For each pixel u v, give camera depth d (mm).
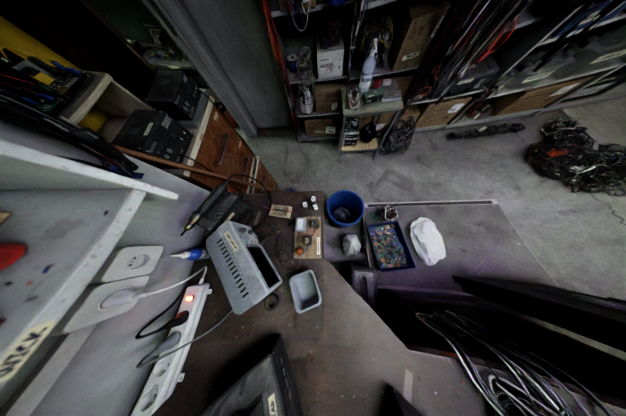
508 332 1052
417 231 1177
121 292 390
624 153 1407
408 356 449
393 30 1168
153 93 607
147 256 441
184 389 477
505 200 1430
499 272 1097
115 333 430
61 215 277
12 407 340
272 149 1930
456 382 432
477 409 419
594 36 1341
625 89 1634
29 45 624
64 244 257
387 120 1650
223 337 505
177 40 1213
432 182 1555
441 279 1099
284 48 1280
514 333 1032
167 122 564
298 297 502
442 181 1549
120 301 379
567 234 1310
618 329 616
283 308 515
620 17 1175
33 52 626
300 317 501
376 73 1208
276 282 486
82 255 248
